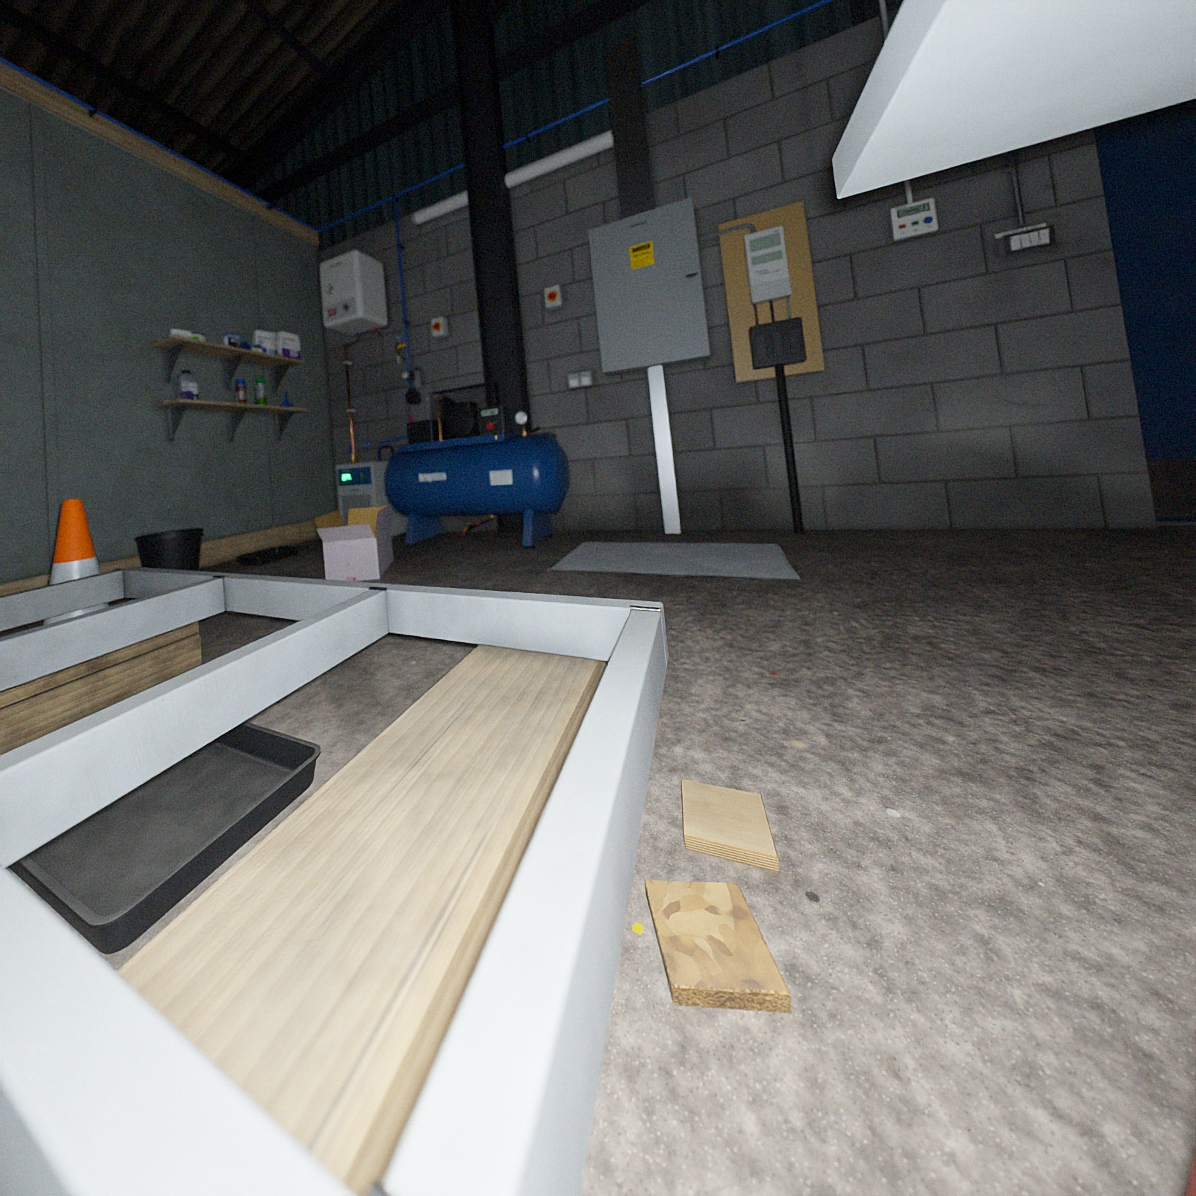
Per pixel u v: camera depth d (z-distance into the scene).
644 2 2.753
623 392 2.622
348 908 0.308
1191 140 1.748
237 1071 0.228
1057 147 1.813
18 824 0.376
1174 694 0.748
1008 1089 0.328
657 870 0.520
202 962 0.282
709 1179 0.300
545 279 2.849
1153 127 1.792
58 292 2.214
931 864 0.499
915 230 1.996
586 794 0.290
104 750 0.432
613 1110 0.335
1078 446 1.788
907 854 0.513
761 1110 0.328
